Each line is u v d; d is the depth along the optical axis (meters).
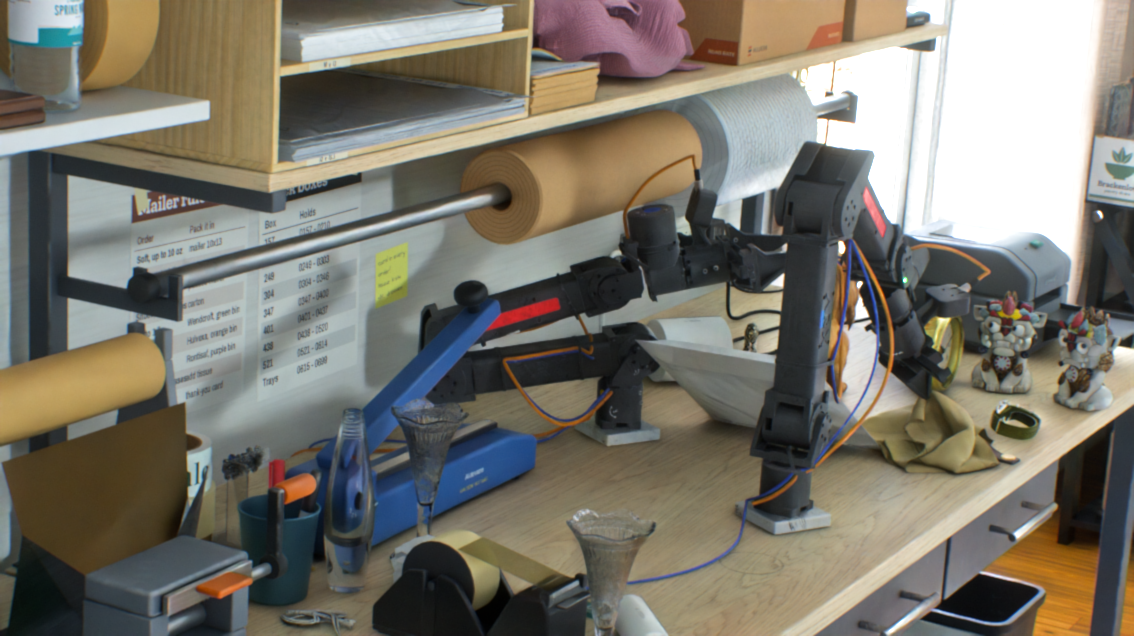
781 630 2.503
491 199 2.941
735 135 3.352
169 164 2.337
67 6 2.104
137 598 2.106
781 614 2.549
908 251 2.987
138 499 2.232
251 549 2.472
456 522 2.775
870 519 2.876
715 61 3.220
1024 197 5.169
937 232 3.741
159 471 2.257
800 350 2.791
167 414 2.268
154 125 2.193
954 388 3.481
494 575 2.403
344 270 3.045
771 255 3.055
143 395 2.284
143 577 2.133
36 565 2.101
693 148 3.308
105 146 2.374
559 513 2.828
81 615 2.149
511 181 2.970
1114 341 3.394
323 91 2.593
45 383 2.163
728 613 2.542
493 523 2.779
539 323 3.069
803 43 3.383
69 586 2.132
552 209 2.982
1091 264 5.351
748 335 3.595
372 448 2.667
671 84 3.009
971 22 4.856
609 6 3.029
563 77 2.759
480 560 2.389
